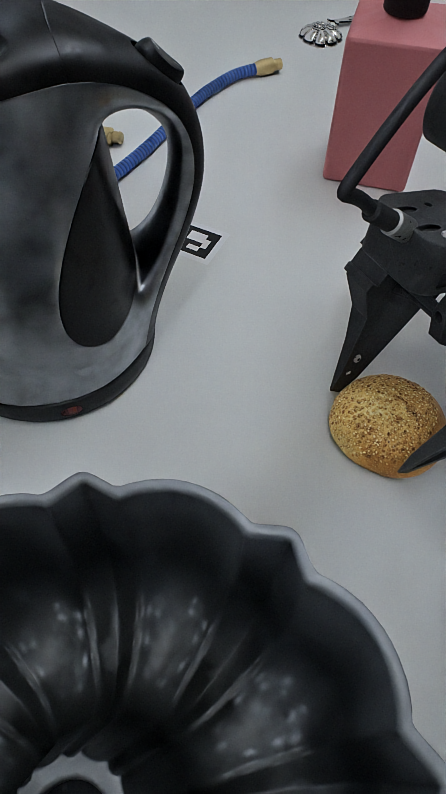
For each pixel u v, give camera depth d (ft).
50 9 0.822
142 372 1.346
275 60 2.061
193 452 1.227
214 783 0.854
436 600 1.056
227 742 0.907
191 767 0.852
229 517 0.814
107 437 1.248
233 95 2.016
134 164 1.759
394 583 1.073
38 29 0.790
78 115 0.843
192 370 1.349
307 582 0.760
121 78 0.850
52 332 1.045
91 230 0.963
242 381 1.331
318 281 1.510
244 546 0.821
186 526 0.909
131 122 1.924
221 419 1.273
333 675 0.870
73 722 0.894
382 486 1.183
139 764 0.705
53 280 0.968
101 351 1.150
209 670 0.972
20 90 0.769
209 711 0.921
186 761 0.853
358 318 1.177
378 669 0.724
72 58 0.802
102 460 1.217
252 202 1.691
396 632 1.025
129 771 0.667
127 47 0.866
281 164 1.794
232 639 0.988
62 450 1.230
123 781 0.642
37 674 0.964
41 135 0.823
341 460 1.216
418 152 1.827
